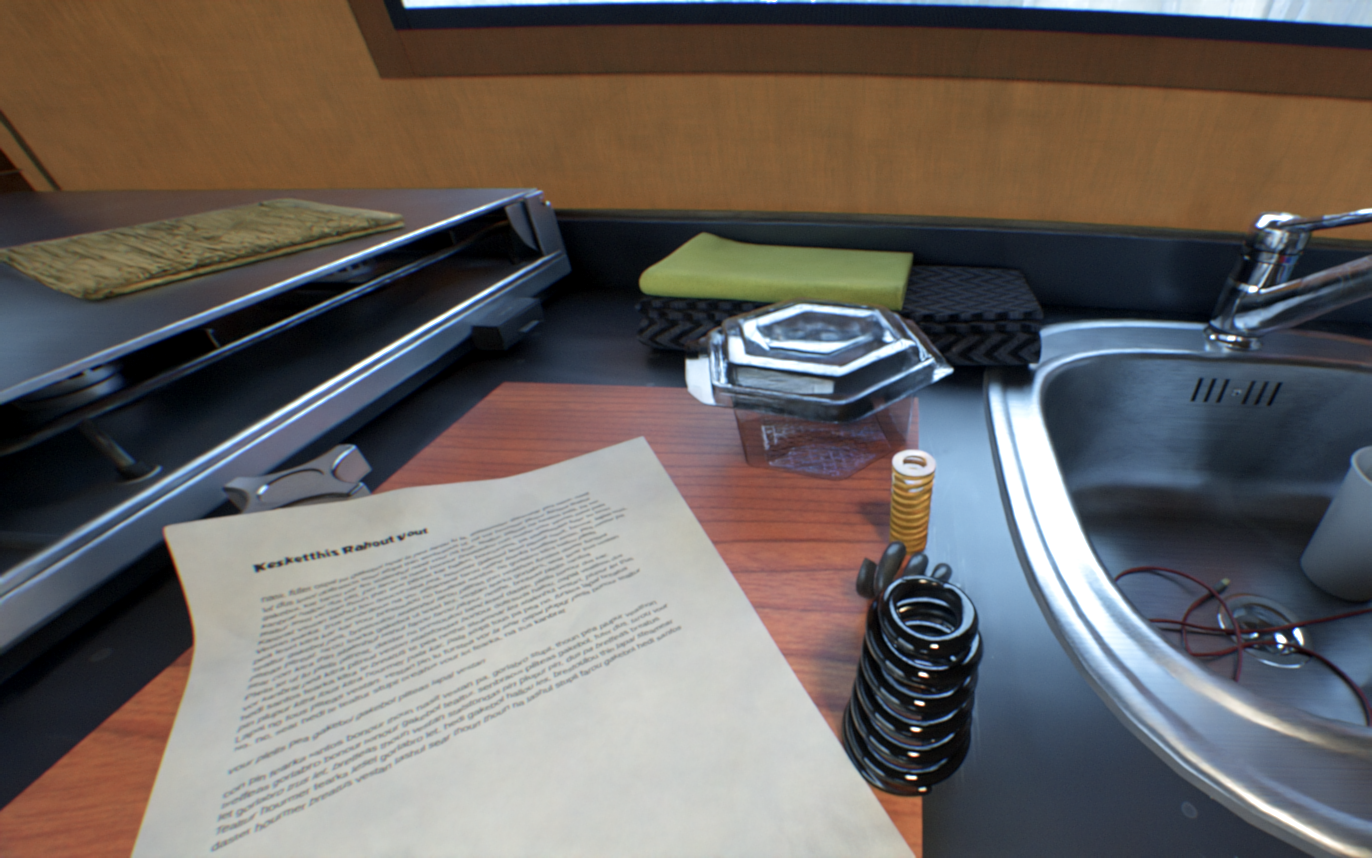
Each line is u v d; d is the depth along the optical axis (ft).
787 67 1.704
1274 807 0.580
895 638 0.474
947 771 0.583
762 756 0.619
